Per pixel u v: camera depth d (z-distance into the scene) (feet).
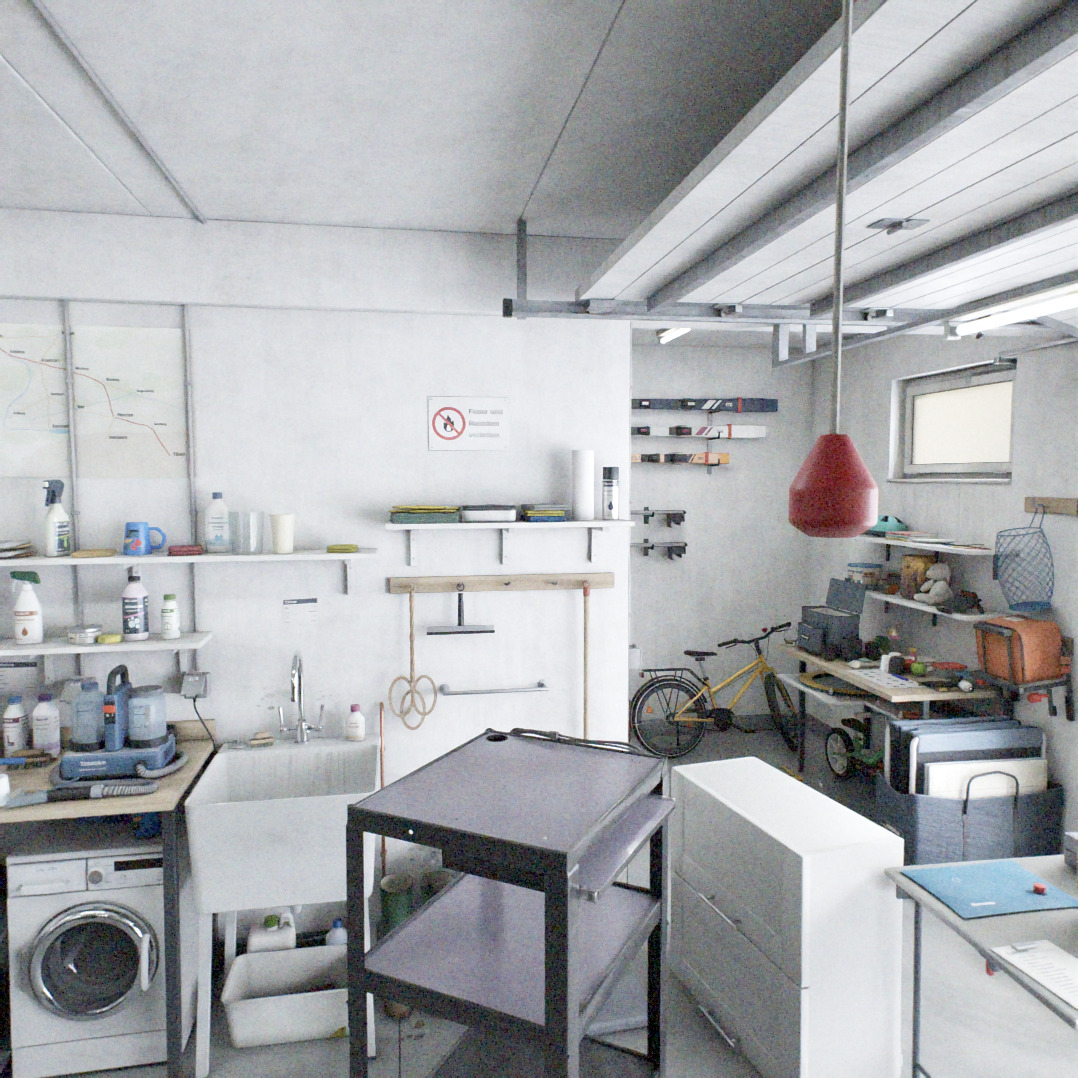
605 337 10.485
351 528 10.138
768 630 19.585
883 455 16.593
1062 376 12.197
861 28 3.702
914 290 8.930
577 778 7.057
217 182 8.293
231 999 9.140
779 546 19.483
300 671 9.940
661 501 18.939
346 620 10.205
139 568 9.709
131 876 8.471
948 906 7.273
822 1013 7.926
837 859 7.870
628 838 6.584
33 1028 8.436
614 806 6.429
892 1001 8.193
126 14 5.323
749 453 19.203
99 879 8.357
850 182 5.180
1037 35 3.679
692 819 9.678
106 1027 8.549
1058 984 6.176
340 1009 9.020
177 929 8.297
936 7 3.550
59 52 5.806
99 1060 8.568
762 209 6.167
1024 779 12.128
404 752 10.437
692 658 19.326
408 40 5.600
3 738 9.371
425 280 9.885
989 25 3.699
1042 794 12.121
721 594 19.332
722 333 17.109
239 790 9.729
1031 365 12.773
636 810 7.126
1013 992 9.887
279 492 9.971
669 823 14.507
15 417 9.443
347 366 9.998
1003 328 10.498
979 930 6.902
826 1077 7.987
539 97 6.429
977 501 13.963
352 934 6.477
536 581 10.493
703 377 18.896
